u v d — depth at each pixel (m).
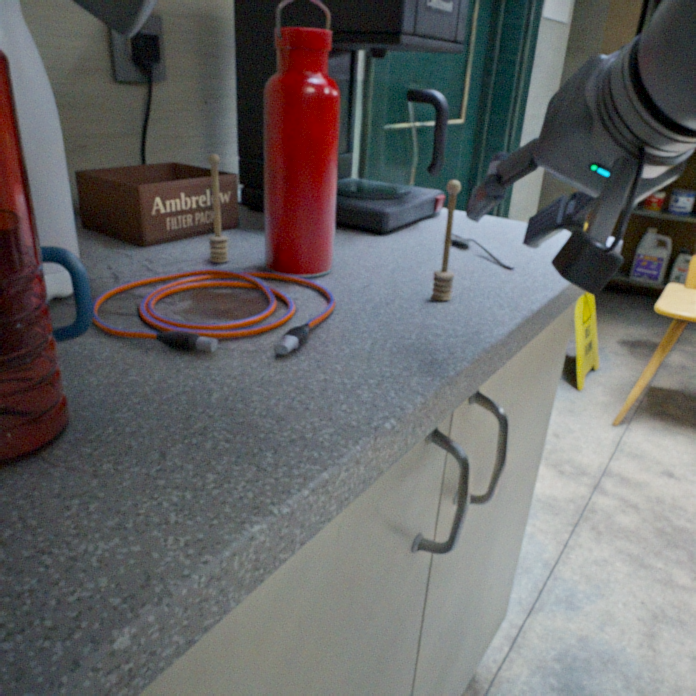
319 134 0.561
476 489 0.729
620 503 1.763
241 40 0.800
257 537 0.280
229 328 0.483
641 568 1.528
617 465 1.939
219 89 0.971
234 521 0.283
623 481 1.862
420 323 0.521
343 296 0.575
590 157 0.336
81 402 0.375
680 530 1.667
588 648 1.303
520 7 1.866
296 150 0.563
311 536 0.324
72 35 0.757
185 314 0.515
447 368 0.443
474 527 0.773
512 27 1.897
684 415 2.258
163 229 0.706
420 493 0.567
